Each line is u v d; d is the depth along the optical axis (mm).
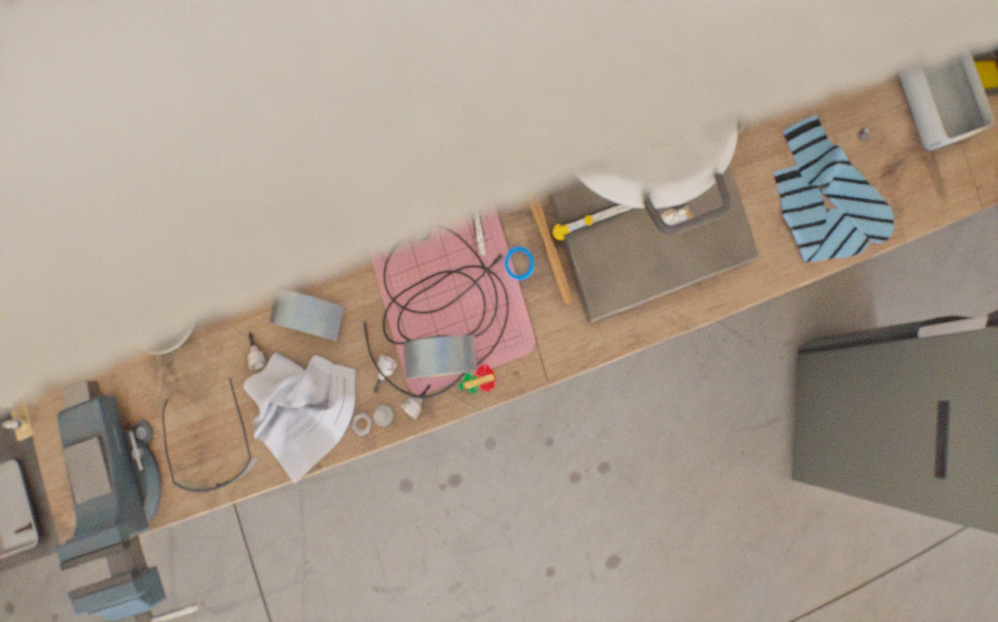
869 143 1273
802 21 112
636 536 2118
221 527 2119
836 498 2123
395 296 1247
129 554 1147
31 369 113
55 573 2107
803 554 2113
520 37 108
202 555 2114
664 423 2138
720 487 2126
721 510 2122
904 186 1268
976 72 1196
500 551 2116
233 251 112
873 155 1271
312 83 106
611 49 110
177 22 99
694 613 2104
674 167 728
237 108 105
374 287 1256
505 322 1244
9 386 113
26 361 112
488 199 115
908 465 1468
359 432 1235
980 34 117
